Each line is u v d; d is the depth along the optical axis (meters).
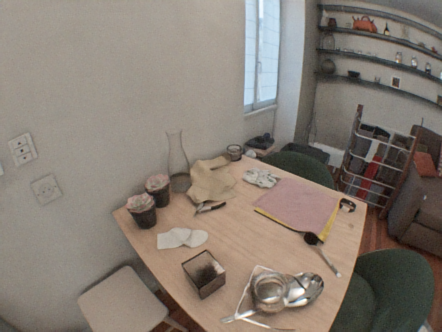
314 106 2.619
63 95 0.396
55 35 0.306
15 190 0.329
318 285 0.355
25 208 0.363
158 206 0.655
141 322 0.492
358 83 2.038
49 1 0.231
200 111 0.858
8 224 0.307
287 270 0.432
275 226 0.580
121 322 0.474
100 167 0.560
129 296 0.582
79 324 0.552
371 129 1.539
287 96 2.055
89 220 0.567
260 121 2.009
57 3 0.256
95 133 0.514
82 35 0.370
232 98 1.015
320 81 2.400
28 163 0.357
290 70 1.898
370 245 1.176
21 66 0.261
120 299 0.562
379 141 1.229
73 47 0.366
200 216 0.630
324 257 0.453
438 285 0.520
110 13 0.401
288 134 2.243
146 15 0.492
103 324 0.446
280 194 0.726
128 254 0.755
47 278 0.431
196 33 0.679
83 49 0.392
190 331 0.763
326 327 0.274
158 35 0.560
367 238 1.246
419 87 1.423
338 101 2.337
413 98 1.547
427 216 0.842
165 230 0.568
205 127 0.920
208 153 1.004
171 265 0.453
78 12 0.325
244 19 0.865
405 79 1.540
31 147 0.352
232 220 0.612
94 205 0.573
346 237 0.505
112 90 0.513
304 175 1.030
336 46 2.023
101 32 0.410
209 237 0.547
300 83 1.887
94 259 0.610
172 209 0.659
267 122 2.160
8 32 0.170
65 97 0.403
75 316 0.536
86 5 0.331
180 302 0.360
